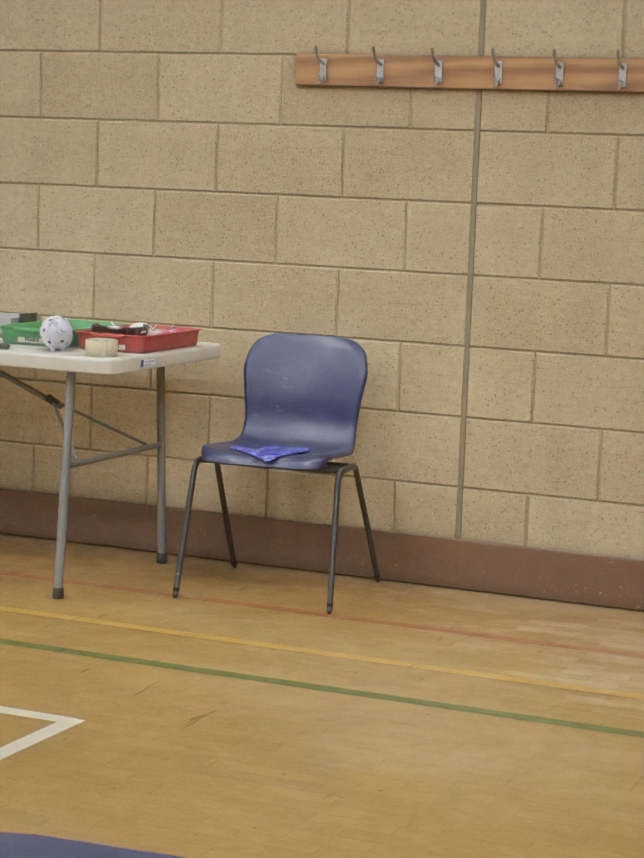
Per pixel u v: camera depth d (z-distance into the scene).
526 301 6.350
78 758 4.511
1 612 5.931
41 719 4.814
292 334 6.536
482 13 6.312
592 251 6.251
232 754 4.588
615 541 6.315
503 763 4.600
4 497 7.152
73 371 6.009
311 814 4.183
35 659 5.390
